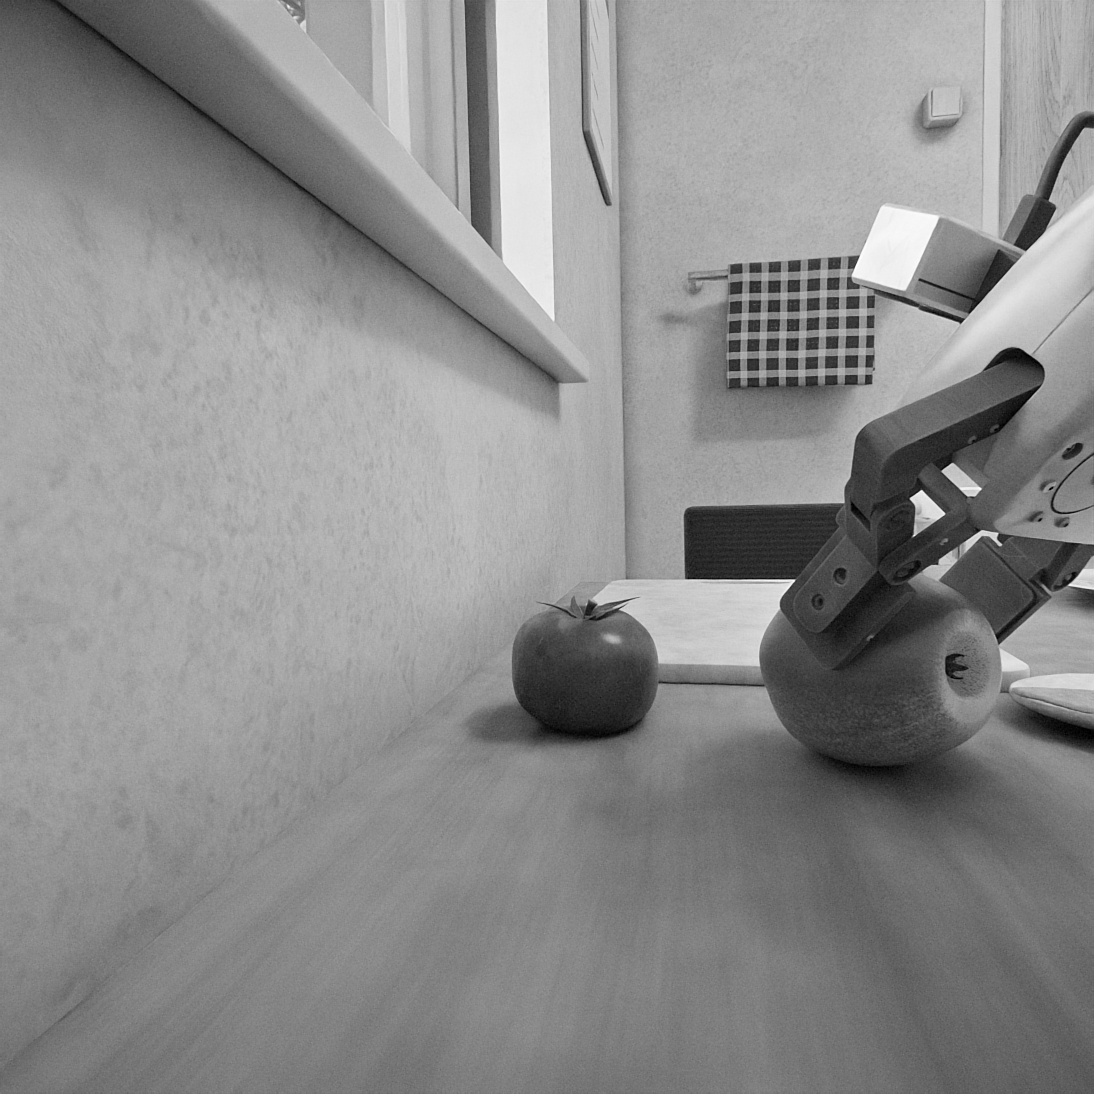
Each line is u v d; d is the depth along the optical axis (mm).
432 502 489
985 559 297
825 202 1702
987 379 209
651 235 1772
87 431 212
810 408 1737
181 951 183
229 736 274
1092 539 249
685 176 1750
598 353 1353
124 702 224
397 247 405
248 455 288
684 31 1729
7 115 188
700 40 1724
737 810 255
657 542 1817
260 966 176
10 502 188
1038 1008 156
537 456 817
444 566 511
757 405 1756
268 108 256
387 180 324
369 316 397
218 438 270
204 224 264
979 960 172
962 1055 144
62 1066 147
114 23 209
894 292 246
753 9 1701
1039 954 174
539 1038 151
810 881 208
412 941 185
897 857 220
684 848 229
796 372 1653
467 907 199
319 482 342
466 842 236
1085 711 305
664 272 1772
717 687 410
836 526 1270
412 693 451
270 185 305
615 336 1652
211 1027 157
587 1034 152
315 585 337
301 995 166
